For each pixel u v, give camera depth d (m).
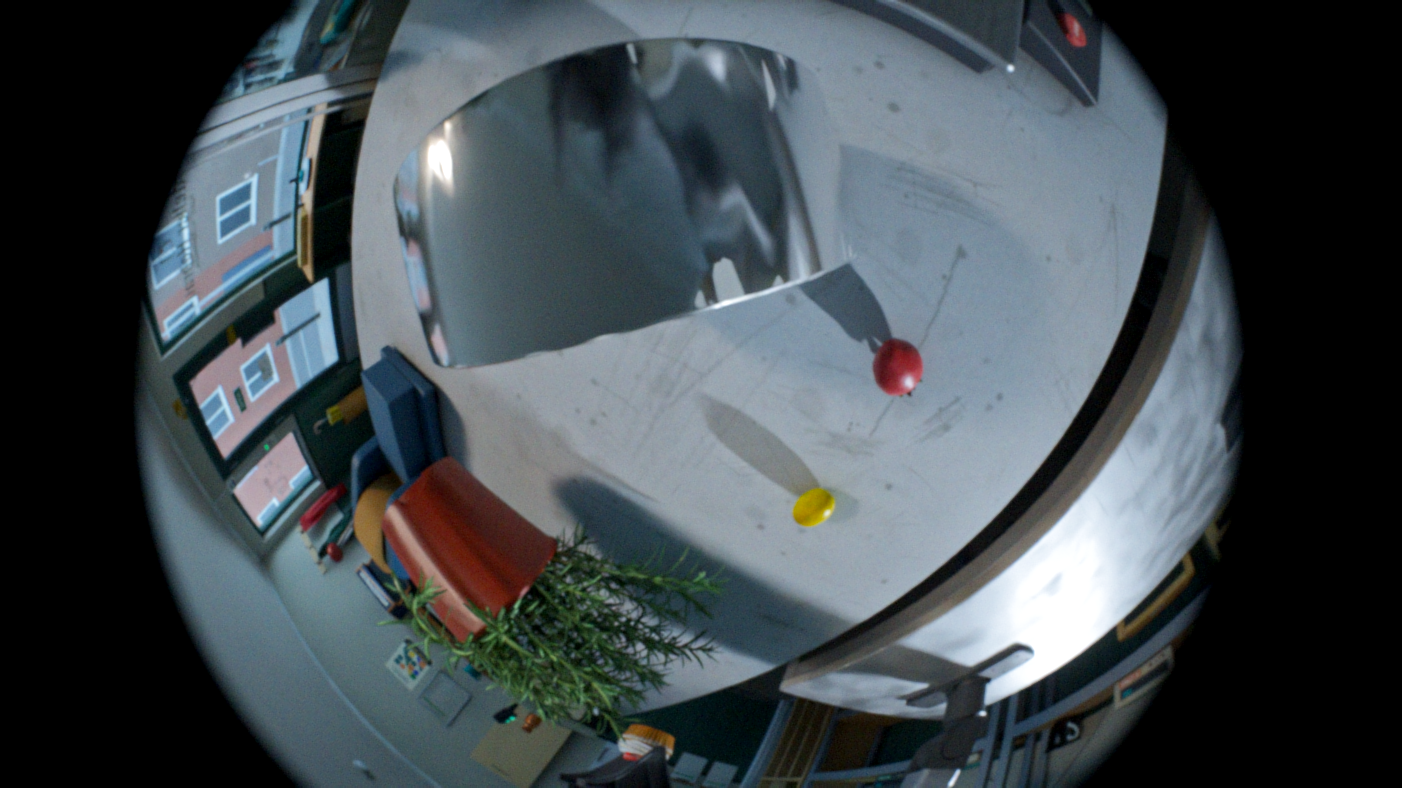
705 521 0.262
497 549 0.205
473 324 0.063
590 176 0.051
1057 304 0.112
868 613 0.252
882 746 1.106
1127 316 0.523
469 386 0.302
